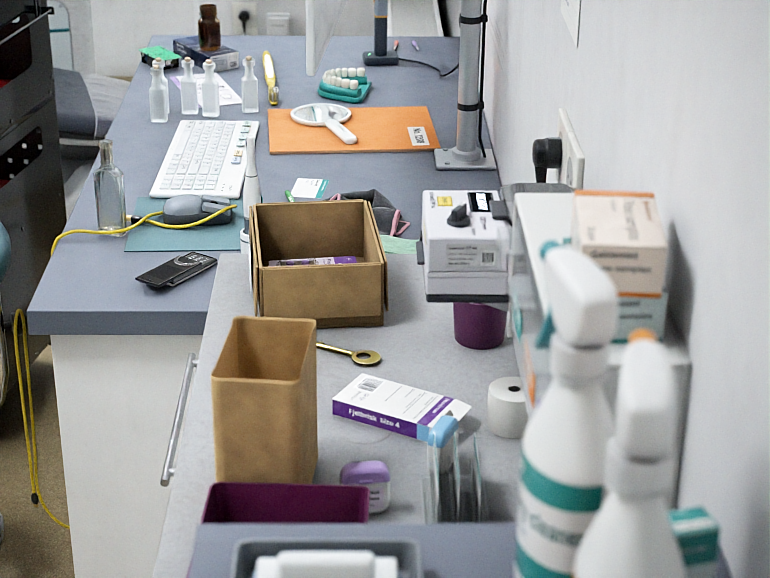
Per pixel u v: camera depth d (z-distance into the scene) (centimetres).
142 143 269.2
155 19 505.5
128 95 294.0
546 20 192.8
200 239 229.8
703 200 104.7
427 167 259.7
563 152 170.0
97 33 507.2
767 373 88.2
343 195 239.9
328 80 292.7
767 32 88.3
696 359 106.8
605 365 85.9
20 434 320.2
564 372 85.5
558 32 181.1
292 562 89.0
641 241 106.6
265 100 292.1
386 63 313.5
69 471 221.8
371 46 326.6
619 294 107.7
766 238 88.5
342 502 138.1
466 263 147.8
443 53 322.3
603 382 108.3
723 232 98.9
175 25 506.5
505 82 246.7
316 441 150.9
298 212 193.6
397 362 171.9
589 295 82.3
